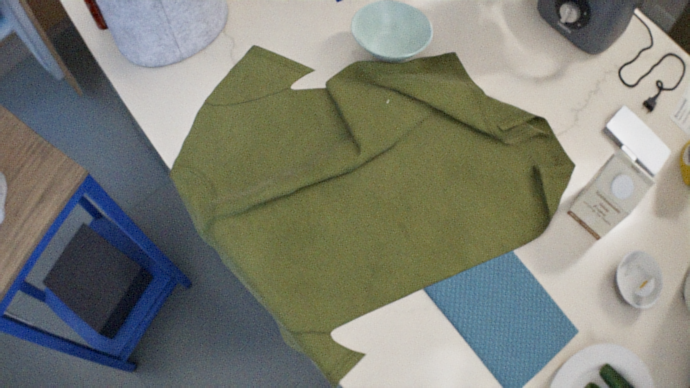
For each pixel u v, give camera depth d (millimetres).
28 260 796
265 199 681
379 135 721
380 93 757
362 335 617
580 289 638
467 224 677
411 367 598
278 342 1503
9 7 1281
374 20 803
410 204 692
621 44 848
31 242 791
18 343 1464
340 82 769
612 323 614
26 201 827
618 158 573
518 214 686
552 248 665
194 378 1447
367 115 739
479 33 841
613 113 771
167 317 1531
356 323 624
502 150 731
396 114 739
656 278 617
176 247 1637
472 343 607
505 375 587
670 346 593
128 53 786
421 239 667
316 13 859
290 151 730
